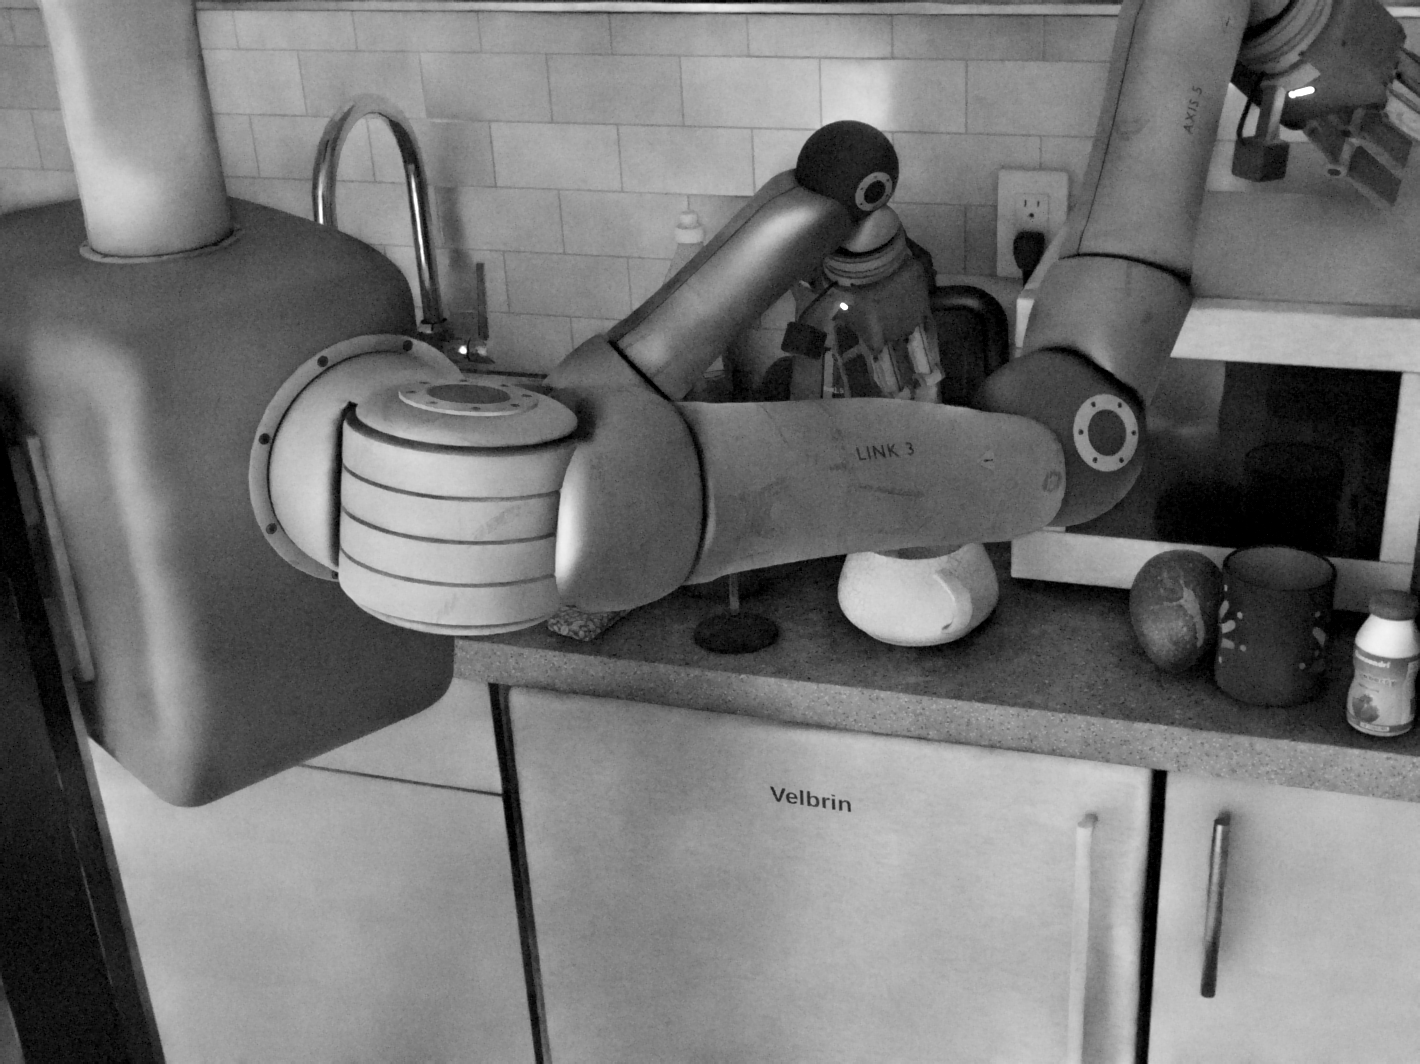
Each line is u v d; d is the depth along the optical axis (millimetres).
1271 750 1304
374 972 1759
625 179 1940
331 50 1983
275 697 883
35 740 885
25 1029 930
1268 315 1358
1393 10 1629
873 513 874
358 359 840
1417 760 1271
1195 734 1318
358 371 828
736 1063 1657
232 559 837
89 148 869
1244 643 1327
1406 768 1277
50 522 873
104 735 936
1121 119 980
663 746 1524
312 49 1990
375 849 1686
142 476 798
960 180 1825
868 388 1481
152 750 884
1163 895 1434
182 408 797
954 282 1874
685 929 1606
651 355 1269
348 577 796
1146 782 1396
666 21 1850
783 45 1822
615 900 1617
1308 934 1408
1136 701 1356
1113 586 1496
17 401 863
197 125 890
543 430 778
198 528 821
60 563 883
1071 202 1799
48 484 867
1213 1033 1477
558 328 2045
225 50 2025
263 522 841
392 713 957
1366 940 1394
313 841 1707
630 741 1533
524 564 781
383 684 933
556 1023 1708
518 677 1492
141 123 876
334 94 2006
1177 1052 1497
